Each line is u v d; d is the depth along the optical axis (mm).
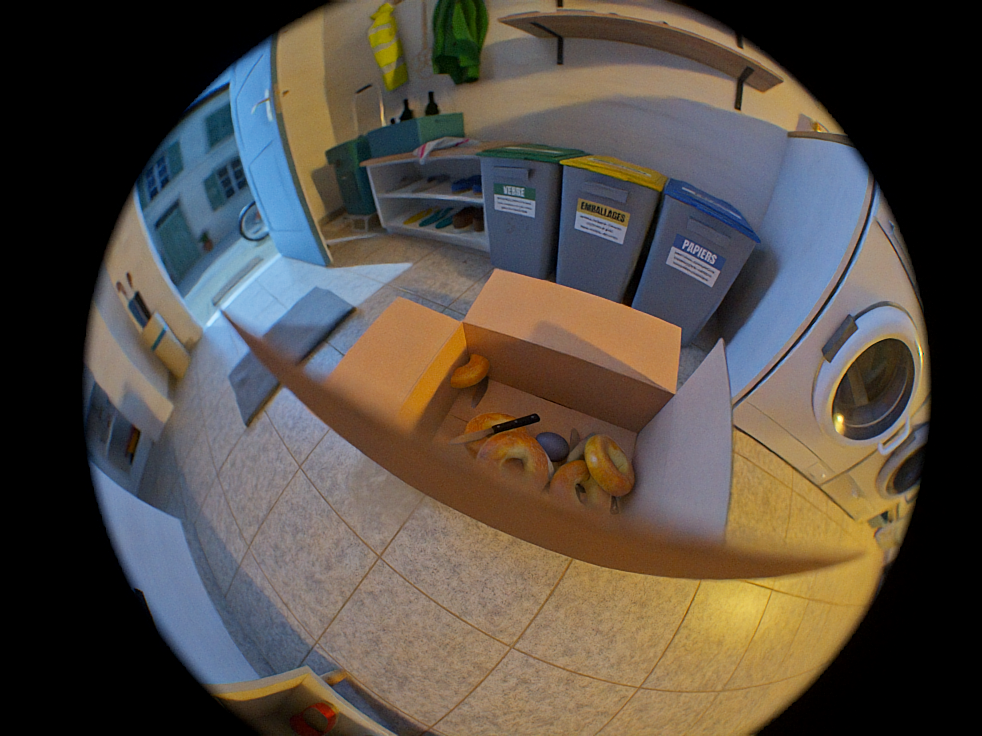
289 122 656
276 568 390
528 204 686
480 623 385
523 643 359
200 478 474
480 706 261
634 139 579
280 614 318
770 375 415
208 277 1679
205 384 708
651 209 506
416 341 502
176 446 517
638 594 399
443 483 119
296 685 137
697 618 336
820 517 367
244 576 346
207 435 571
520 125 731
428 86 644
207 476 485
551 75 476
